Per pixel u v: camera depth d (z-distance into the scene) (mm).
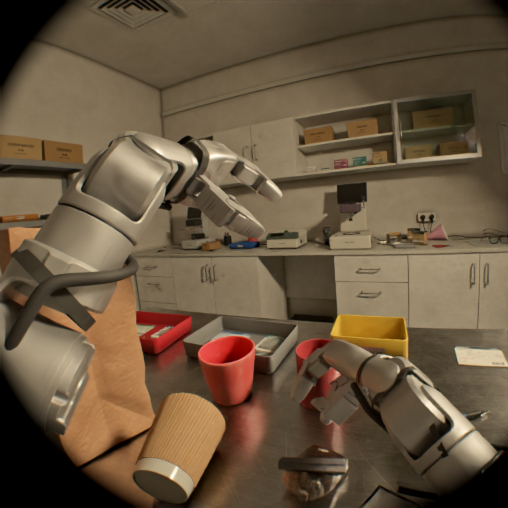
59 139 2035
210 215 287
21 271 133
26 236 300
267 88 2659
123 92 2636
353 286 1955
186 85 2997
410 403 212
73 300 145
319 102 2507
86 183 172
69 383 126
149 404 423
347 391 318
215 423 350
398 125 1999
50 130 1960
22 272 133
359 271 1930
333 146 2371
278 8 1936
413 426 201
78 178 170
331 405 318
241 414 452
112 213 168
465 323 1712
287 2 1874
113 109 2530
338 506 271
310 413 444
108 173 172
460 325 1725
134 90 2769
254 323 763
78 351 141
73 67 2108
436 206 2252
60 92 2018
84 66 2209
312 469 294
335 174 2426
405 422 206
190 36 2181
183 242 2708
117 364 391
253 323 764
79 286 148
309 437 390
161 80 2901
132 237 183
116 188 176
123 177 177
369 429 394
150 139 225
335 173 2348
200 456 305
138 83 2818
